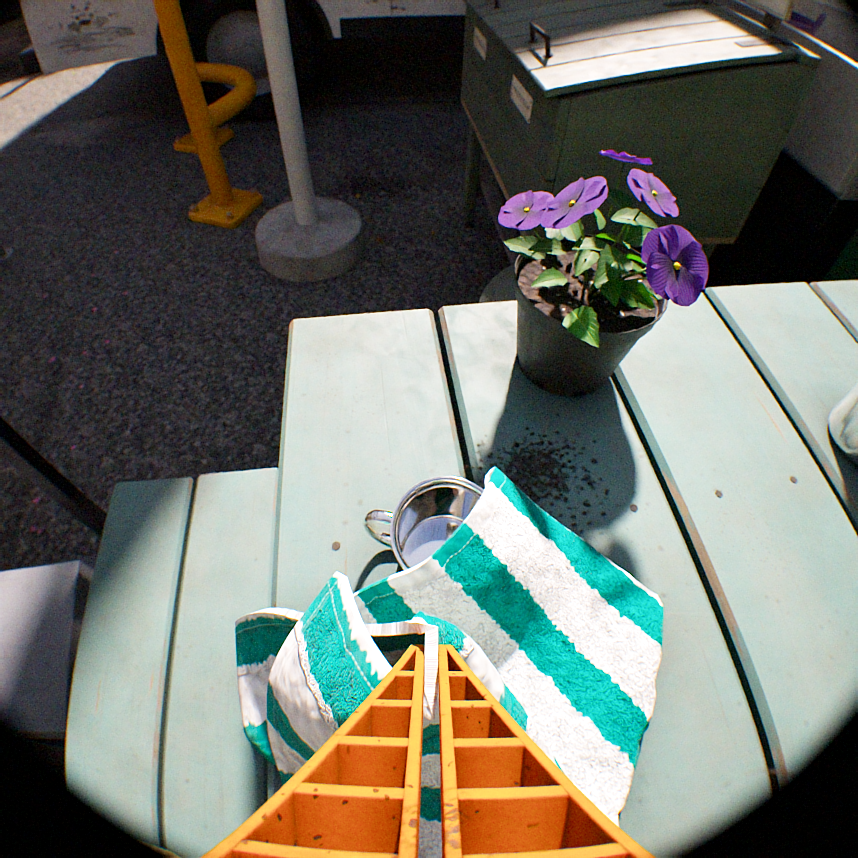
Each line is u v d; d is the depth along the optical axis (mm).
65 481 690
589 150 855
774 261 1403
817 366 444
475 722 104
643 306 339
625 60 804
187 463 1187
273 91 1323
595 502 354
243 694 275
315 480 364
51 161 2287
